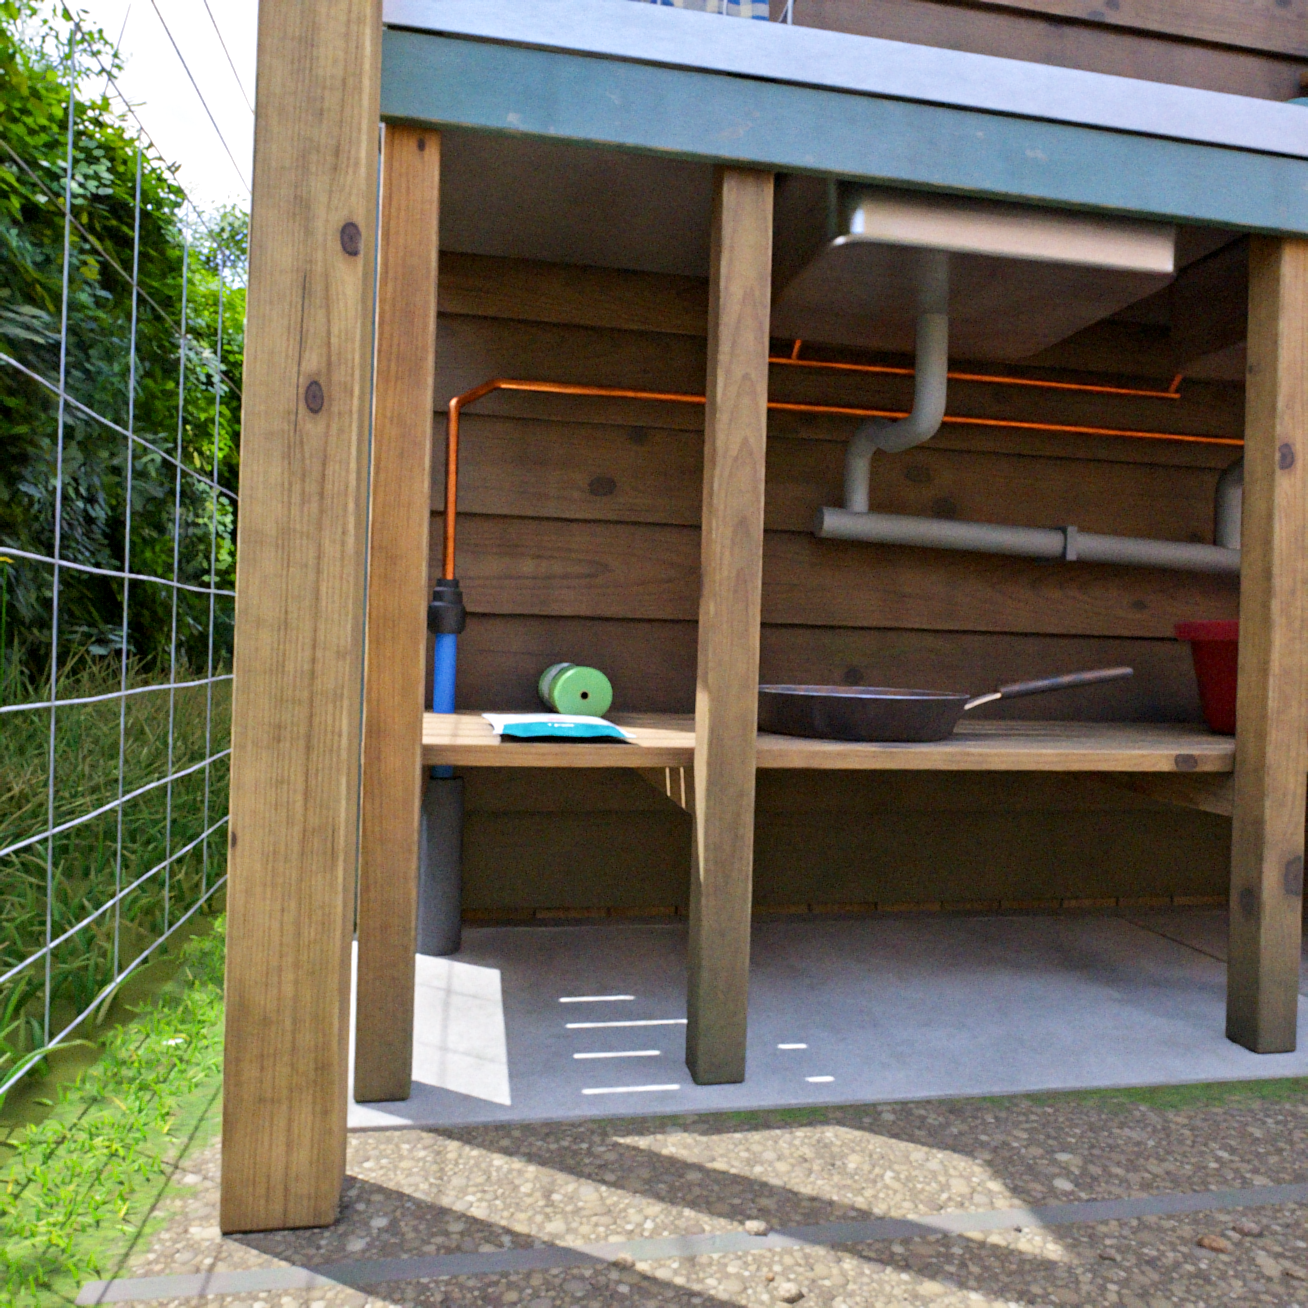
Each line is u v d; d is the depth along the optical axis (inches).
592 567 51.65
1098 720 56.84
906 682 54.86
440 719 42.89
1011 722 52.74
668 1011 39.83
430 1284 22.70
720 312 33.02
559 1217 25.55
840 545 54.36
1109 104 34.70
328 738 24.62
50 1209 25.10
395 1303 22.00
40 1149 27.90
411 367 31.14
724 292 33.00
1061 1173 28.49
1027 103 34.12
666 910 54.02
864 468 50.67
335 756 24.65
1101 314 41.93
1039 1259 24.35
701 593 34.31
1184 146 35.48
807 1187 27.36
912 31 54.79
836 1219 25.84
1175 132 35.19
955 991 43.24
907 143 33.52
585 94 31.49
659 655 52.39
